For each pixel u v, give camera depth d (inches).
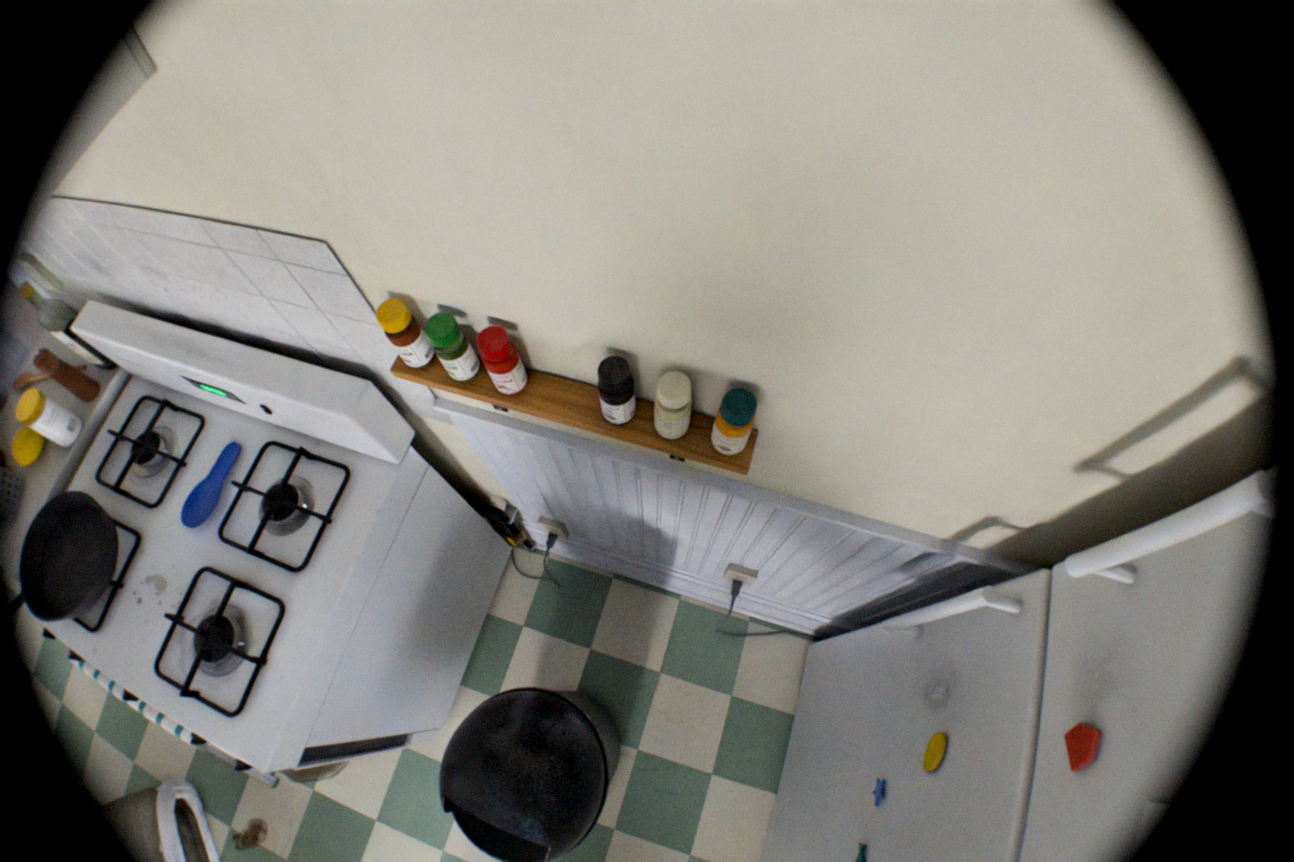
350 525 40.10
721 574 58.94
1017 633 25.92
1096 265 13.57
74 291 43.02
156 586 38.60
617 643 69.34
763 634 68.89
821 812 44.86
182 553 39.58
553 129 15.59
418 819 61.89
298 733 36.47
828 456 28.21
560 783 37.25
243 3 13.91
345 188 20.70
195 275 31.81
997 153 12.04
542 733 38.90
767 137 13.81
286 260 26.77
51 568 37.32
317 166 19.94
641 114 14.33
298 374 36.13
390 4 13.20
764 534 42.11
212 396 42.16
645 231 18.18
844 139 13.15
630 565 67.60
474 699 67.23
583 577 72.71
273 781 37.81
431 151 17.72
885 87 11.66
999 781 23.41
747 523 41.08
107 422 44.48
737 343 22.09
